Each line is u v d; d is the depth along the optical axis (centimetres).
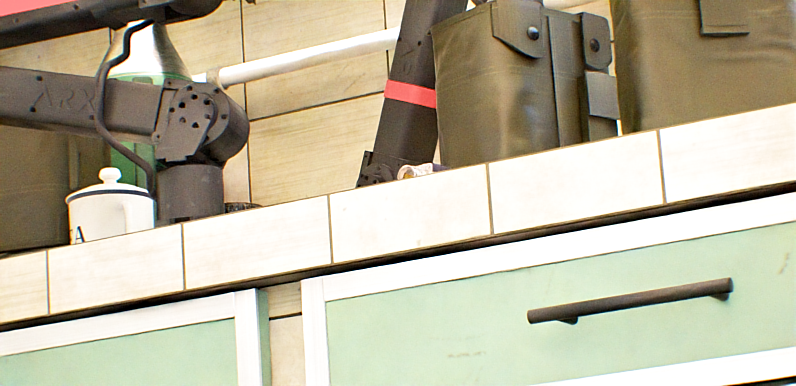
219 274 184.4
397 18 251.9
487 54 188.8
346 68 254.2
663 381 164.6
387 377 176.9
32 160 218.9
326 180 253.0
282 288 185.8
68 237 217.3
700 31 176.2
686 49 175.8
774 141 161.6
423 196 175.8
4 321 195.3
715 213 164.8
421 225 175.4
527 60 189.4
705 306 164.2
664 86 174.6
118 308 192.7
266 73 251.7
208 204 190.7
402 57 224.8
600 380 167.2
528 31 189.3
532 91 188.7
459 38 191.8
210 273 184.9
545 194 170.4
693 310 164.7
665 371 164.6
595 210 168.0
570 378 168.8
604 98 192.4
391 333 177.4
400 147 223.6
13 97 196.6
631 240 167.9
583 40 193.4
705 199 164.2
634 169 167.0
